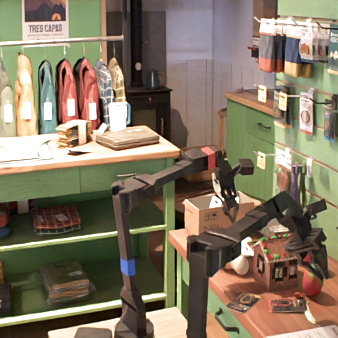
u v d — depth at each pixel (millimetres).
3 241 3061
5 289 3327
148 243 4541
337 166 1884
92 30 5164
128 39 6314
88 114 3737
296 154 2128
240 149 5052
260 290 1740
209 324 3394
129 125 5816
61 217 3221
